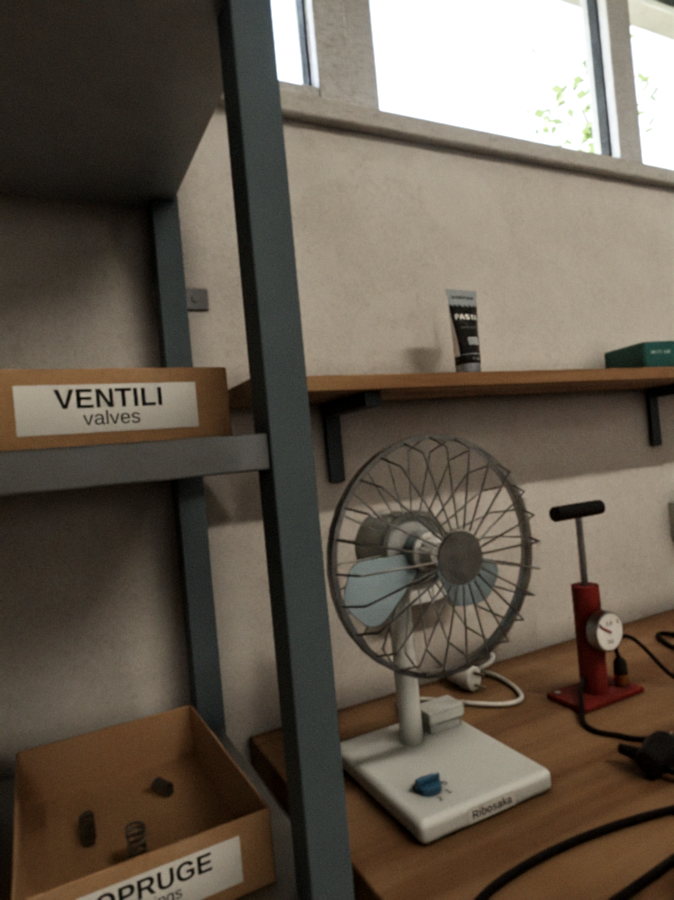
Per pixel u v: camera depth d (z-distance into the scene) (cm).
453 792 61.3
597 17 141.9
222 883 46.3
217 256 85.5
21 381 42.5
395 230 99.1
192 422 48.0
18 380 42.4
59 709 73.9
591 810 60.1
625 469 120.7
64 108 57.1
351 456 93.4
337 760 45.5
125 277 79.8
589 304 118.4
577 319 116.8
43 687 73.2
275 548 45.1
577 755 70.7
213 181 85.8
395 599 65.0
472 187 106.8
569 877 51.3
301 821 44.8
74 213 77.4
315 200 92.8
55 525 74.7
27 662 72.6
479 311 106.1
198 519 78.0
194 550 77.6
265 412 44.7
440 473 100.7
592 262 119.4
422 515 69.4
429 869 53.9
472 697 89.7
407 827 58.8
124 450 40.3
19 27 46.5
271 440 44.4
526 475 109.1
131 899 43.2
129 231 80.3
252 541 85.7
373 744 73.0
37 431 42.8
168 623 80.1
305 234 91.8
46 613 73.8
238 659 84.0
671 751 64.8
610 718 79.1
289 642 44.3
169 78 54.1
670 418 127.6
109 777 66.5
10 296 73.7
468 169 106.6
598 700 83.0
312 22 103.3
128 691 77.5
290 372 45.3
